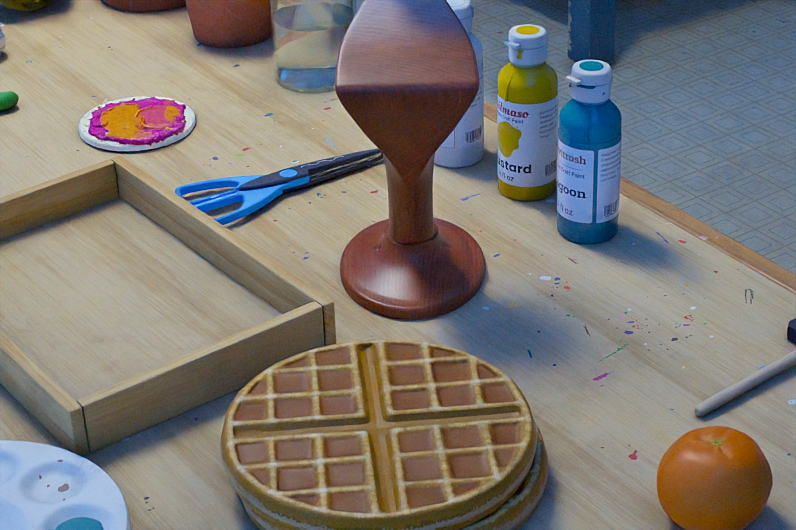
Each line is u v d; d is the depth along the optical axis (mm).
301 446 961
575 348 1105
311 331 1094
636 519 954
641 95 3433
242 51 1527
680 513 922
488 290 1169
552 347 1107
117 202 1279
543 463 972
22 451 1006
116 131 1373
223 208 1279
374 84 1068
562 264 1195
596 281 1174
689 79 3494
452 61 1080
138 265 1199
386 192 1292
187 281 1178
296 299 1118
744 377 1070
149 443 1029
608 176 1192
